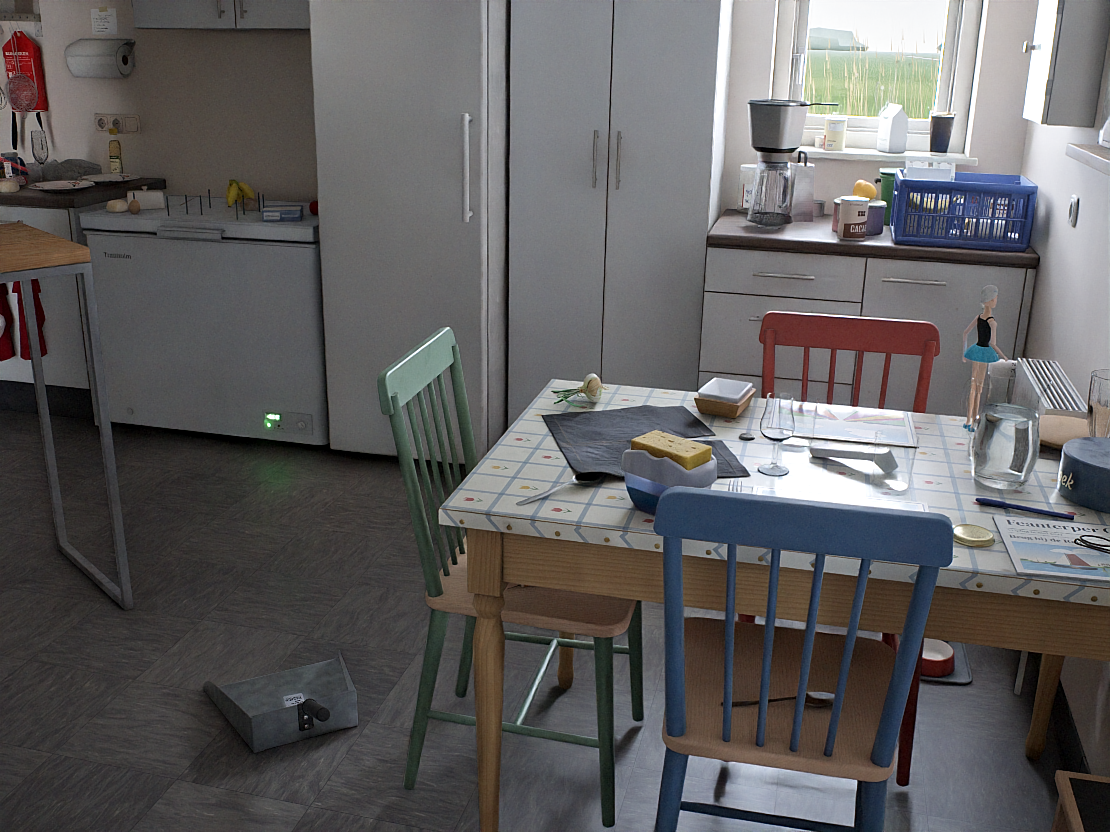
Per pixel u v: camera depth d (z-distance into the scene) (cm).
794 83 401.9
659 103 355.6
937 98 391.5
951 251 330.4
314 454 406.4
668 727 167.9
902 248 333.7
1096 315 253.8
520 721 215.5
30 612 291.2
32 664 267.1
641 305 378.5
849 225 340.3
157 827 212.9
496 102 359.2
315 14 350.0
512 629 288.6
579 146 366.4
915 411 241.7
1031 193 321.3
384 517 354.3
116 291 405.8
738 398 220.4
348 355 385.9
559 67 359.8
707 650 192.3
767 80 384.6
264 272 388.1
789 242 341.5
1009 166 373.9
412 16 342.6
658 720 250.8
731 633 156.8
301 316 390.0
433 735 243.8
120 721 245.8
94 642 277.6
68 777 226.5
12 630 282.1
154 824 213.7
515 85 365.2
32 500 361.2
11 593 300.8
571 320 386.5
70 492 368.2
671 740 168.1
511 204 378.5
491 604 186.3
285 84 428.8
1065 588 156.7
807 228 361.2
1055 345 294.6
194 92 439.3
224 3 390.1
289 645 278.7
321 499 367.1
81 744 237.3
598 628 199.9
